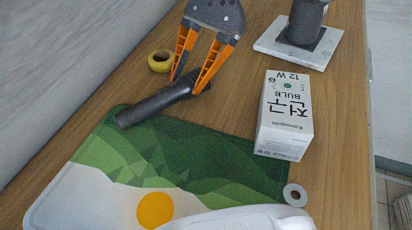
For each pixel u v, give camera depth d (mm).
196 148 353
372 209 301
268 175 321
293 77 352
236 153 344
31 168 347
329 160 334
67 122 399
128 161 344
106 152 355
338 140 353
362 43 499
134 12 500
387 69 848
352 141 351
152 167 336
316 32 464
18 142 337
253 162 334
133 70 477
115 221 292
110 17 439
